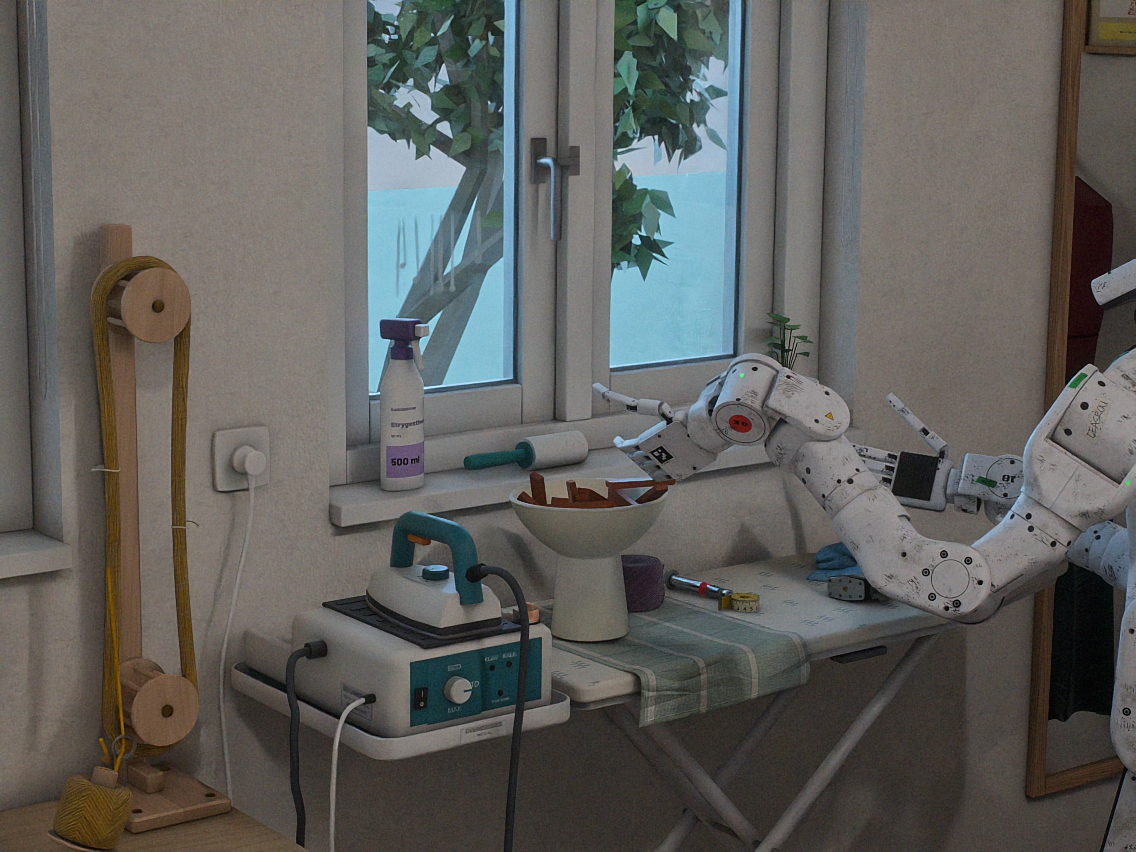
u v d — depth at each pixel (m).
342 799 3.380
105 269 2.954
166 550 3.145
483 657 2.961
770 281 3.877
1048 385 4.138
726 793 3.836
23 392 3.078
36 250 3.024
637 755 3.707
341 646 2.976
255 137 3.128
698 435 3.034
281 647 3.101
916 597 2.864
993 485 3.420
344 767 3.374
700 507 3.705
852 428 3.865
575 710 3.616
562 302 3.602
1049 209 4.083
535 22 3.514
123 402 3.008
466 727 2.944
